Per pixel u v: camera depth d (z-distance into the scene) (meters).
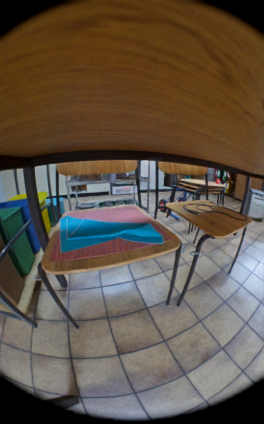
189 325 0.346
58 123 0.118
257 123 0.065
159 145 0.325
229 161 0.438
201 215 0.517
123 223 0.437
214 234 0.355
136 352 0.245
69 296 0.494
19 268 0.417
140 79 0.054
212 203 0.707
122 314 0.438
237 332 0.211
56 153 0.365
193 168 0.749
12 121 0.067
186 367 0.139
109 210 0.564
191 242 1.025
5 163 0.194
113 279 0.659
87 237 0.328
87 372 0.121
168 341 0.286
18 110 0.054
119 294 0.556
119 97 0.079
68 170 0.534
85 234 0.348
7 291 0.235
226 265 0.685
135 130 0.187
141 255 0.280
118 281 0.646
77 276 0.647
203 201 0.747
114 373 0.138
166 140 0.252
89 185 2.493
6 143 0.118
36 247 0.641
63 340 0.243
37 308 0.355
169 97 0.075
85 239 0.328
